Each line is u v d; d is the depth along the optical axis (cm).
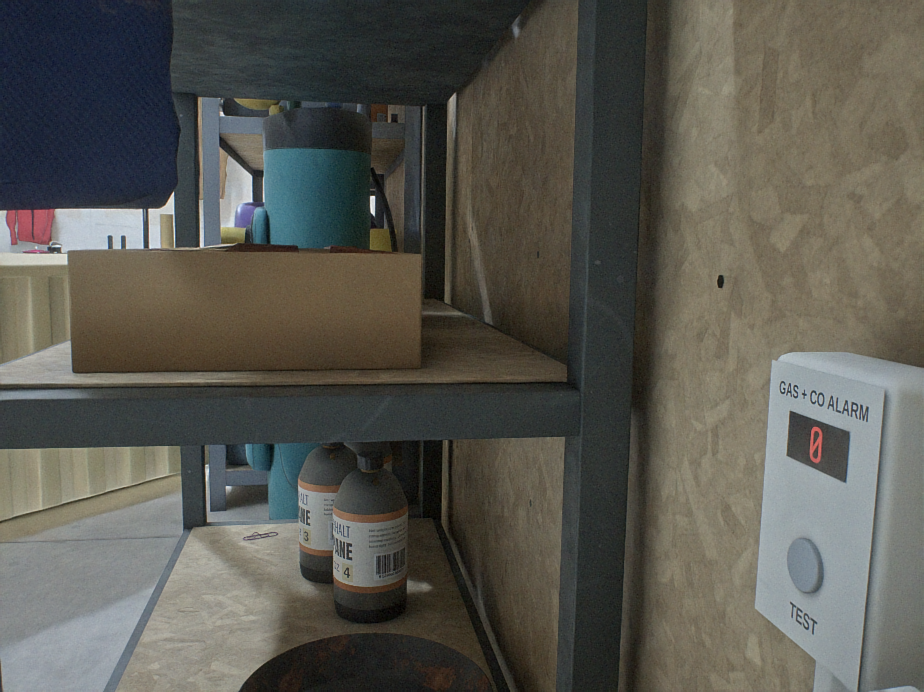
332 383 53.1
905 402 24.8
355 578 101.3
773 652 39.0
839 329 33.9
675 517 50.3
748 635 41.3
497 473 103.8
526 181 88.0
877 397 25.2
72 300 53.4
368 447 126.3
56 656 120.4
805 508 29.1
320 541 113.0
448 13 82.2
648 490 54.5
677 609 49.9
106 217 477.9
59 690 111.1
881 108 31.1
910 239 29.6
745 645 41.6
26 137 40.2
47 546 164.2
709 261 45.7
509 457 96.8
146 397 48.0
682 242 49.2
